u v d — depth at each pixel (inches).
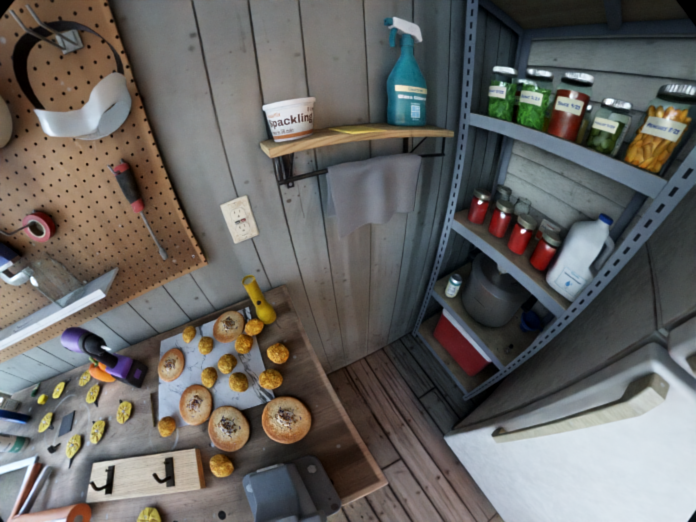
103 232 10.85
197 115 11.23
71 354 13.73
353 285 32.65
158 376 16.22
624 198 13.23
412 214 29.21
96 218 9.95
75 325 12.25
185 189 14.29
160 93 8.63
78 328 10.29
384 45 13.01
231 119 12.85
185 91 9.56
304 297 29.37
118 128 7.85
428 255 37.61
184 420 13.02
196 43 7.67
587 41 8.95
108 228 11.01
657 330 4.86
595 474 6.10
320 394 16.29
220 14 7.02
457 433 27.05
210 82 10.09
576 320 21.07
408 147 22.02
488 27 13.46
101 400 12.56
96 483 6.47
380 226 27.84
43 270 8.28
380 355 53.19
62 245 8.78
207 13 6.61
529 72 11.82
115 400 13.03
